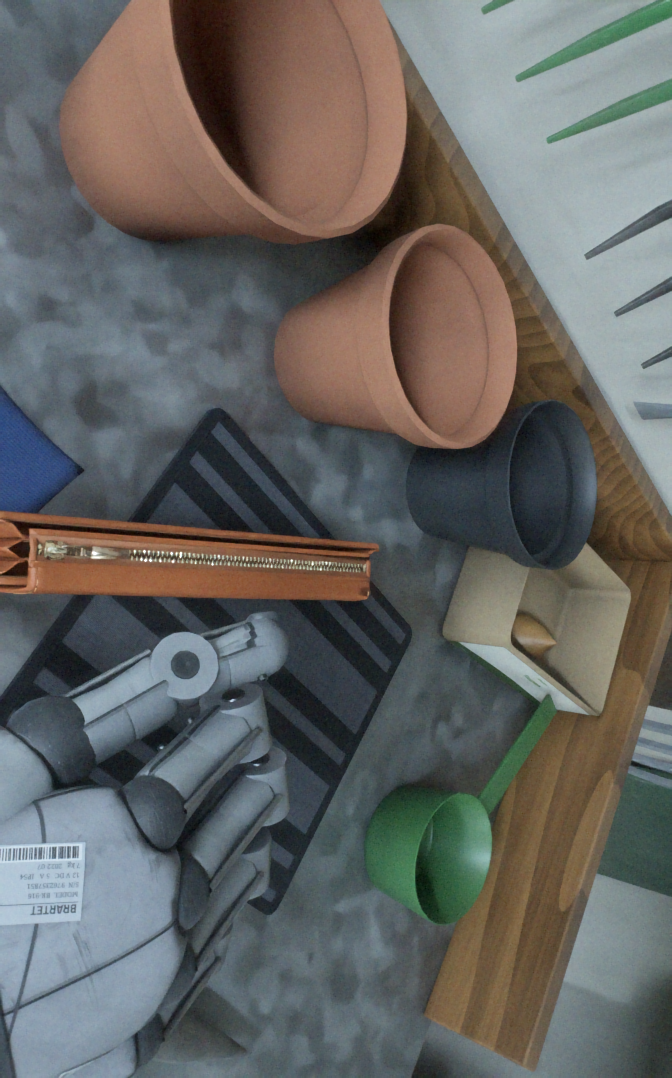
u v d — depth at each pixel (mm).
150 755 460
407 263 491
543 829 660
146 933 188
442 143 500
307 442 543
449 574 646
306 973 546
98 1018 184
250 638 224
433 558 633
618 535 745
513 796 691
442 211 537
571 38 440
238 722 225
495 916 640
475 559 648
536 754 702
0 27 403
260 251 515
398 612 606
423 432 457
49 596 423
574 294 578
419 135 499
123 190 405
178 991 203
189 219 401
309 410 524
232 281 500
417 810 564
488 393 517
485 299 514
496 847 673
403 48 475
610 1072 1512
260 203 353
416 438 469
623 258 537
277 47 428
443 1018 617
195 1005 486
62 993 178
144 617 457
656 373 604
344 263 565
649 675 692
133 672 212
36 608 418
